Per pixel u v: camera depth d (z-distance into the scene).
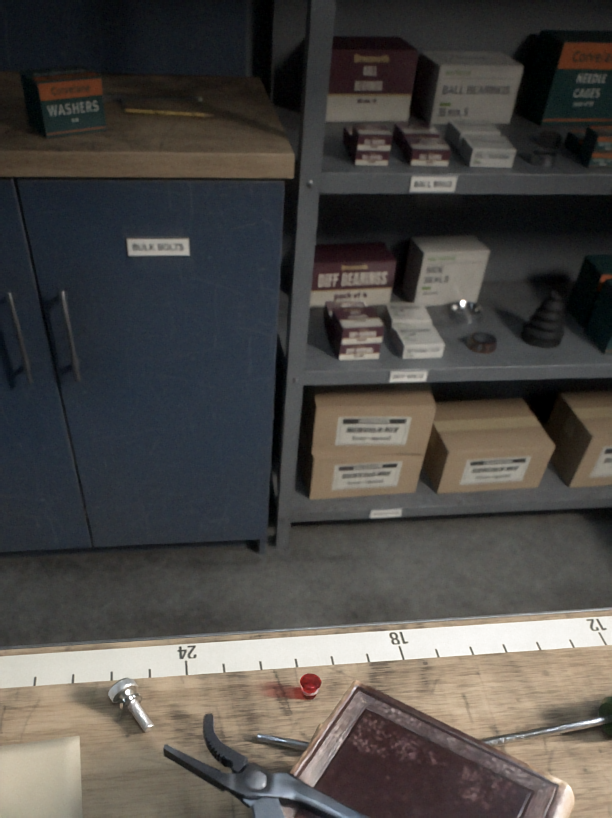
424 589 1.817
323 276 1.627
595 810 0.410
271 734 0.434
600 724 0.432
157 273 1.263
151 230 1.207
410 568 1.865
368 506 1.828
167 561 1.842
